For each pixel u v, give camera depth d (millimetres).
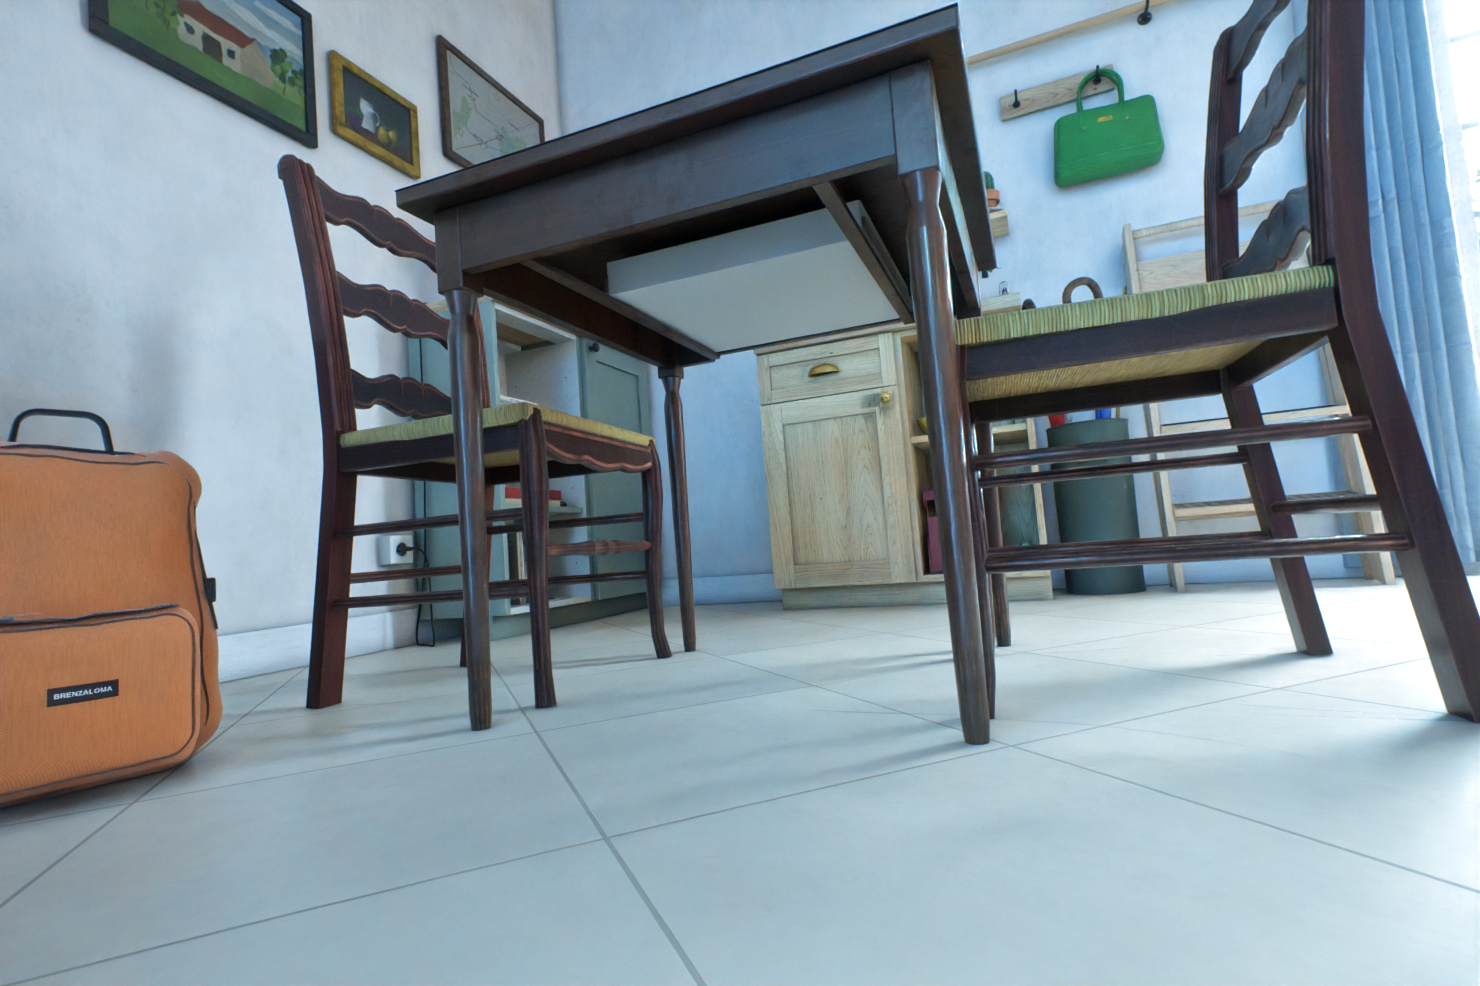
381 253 2220
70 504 836
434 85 2509
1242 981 342
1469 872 430
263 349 1848
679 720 931
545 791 689
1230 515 2086
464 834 596
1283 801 544
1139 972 353
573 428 1224
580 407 2516
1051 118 2456
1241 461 1110
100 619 797
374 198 2219
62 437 1458
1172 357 1021
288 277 1932
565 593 2500
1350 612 1442
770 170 836
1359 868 440
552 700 1082
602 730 910
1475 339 2098
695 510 2881
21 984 430
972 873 462
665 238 1160
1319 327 759
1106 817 534
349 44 2199
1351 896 410
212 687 925
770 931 411
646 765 746
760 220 1122
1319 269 766
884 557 2183
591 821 601
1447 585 713
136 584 864
